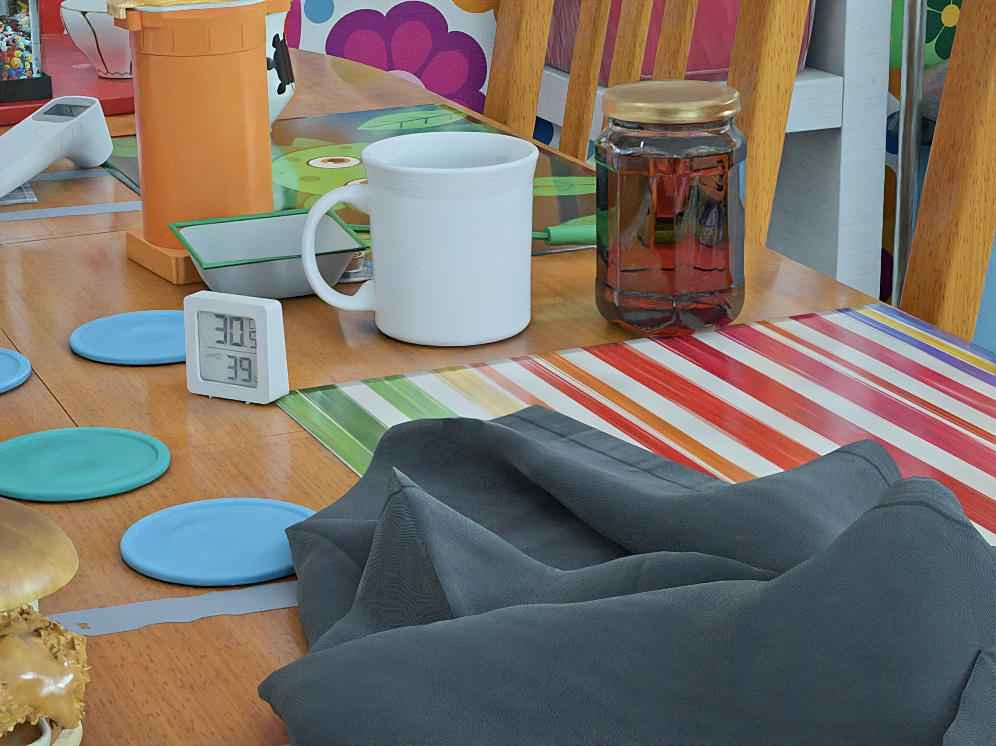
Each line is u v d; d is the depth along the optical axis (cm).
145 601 85.0
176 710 76.3
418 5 231.2
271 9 126.6
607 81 215.9
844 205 225.5
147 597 85.3
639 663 70.5
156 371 111.4
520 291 115.3
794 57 143.8
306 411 105.3
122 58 175.3
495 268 113.5
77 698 70.9
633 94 114.4
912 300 125.9
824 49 223.9
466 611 76.5
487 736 68.6
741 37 145.0
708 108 112.0
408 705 69.6
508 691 70.2
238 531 90.5
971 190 122.3
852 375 109.5
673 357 112.5
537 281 126.1
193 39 123.0
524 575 79.7
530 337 116.2
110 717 75.9
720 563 76.0
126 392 108.4
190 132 124.7
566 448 98.5
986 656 67.7
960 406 105.0
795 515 82.3
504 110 174.4
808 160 229.6
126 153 157.7
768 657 68.3
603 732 68.9
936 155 124.4
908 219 225.1
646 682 70.0
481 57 235.6
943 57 258.6
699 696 68.9
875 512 70.9
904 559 69.1
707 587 72.4
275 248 126.7
